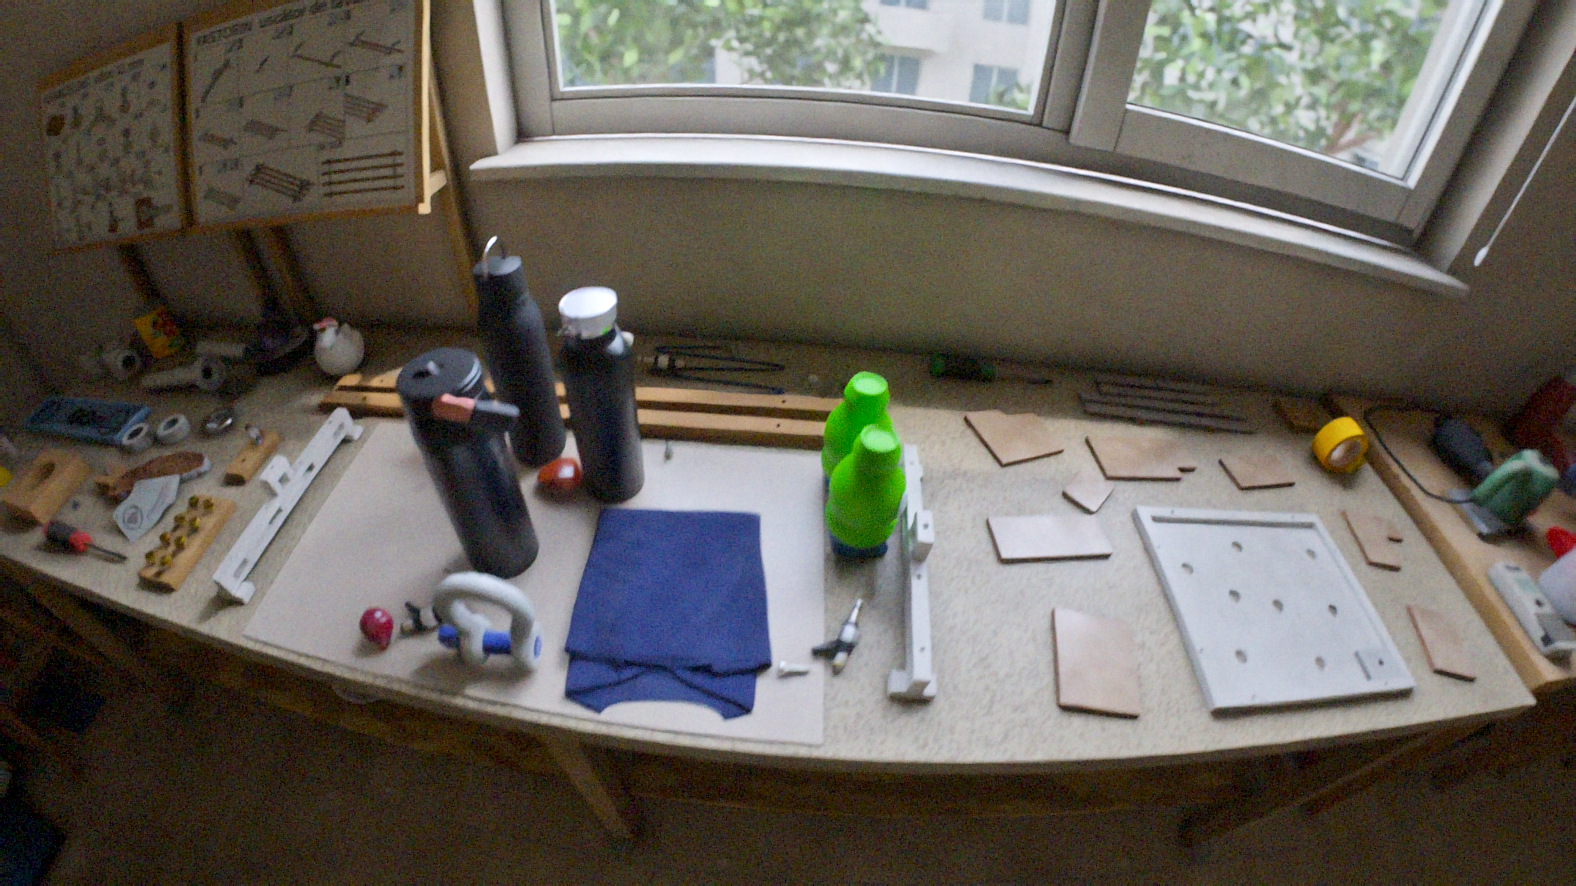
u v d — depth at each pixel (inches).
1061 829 38.90
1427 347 27.18
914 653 19.35
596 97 31.33
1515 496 19.55
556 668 20.90
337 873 37.30
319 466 28.20
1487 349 25.72
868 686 20.15
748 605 22.22
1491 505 21.01
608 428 23.86
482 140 30.16
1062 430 29.98
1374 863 29.99
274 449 30.15
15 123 29.66
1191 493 26.06
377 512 26.58
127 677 46.33
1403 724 15.28
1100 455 28.00
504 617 22.51
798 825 41.57
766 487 27.47
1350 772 22.93
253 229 35.33
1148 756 16.95
